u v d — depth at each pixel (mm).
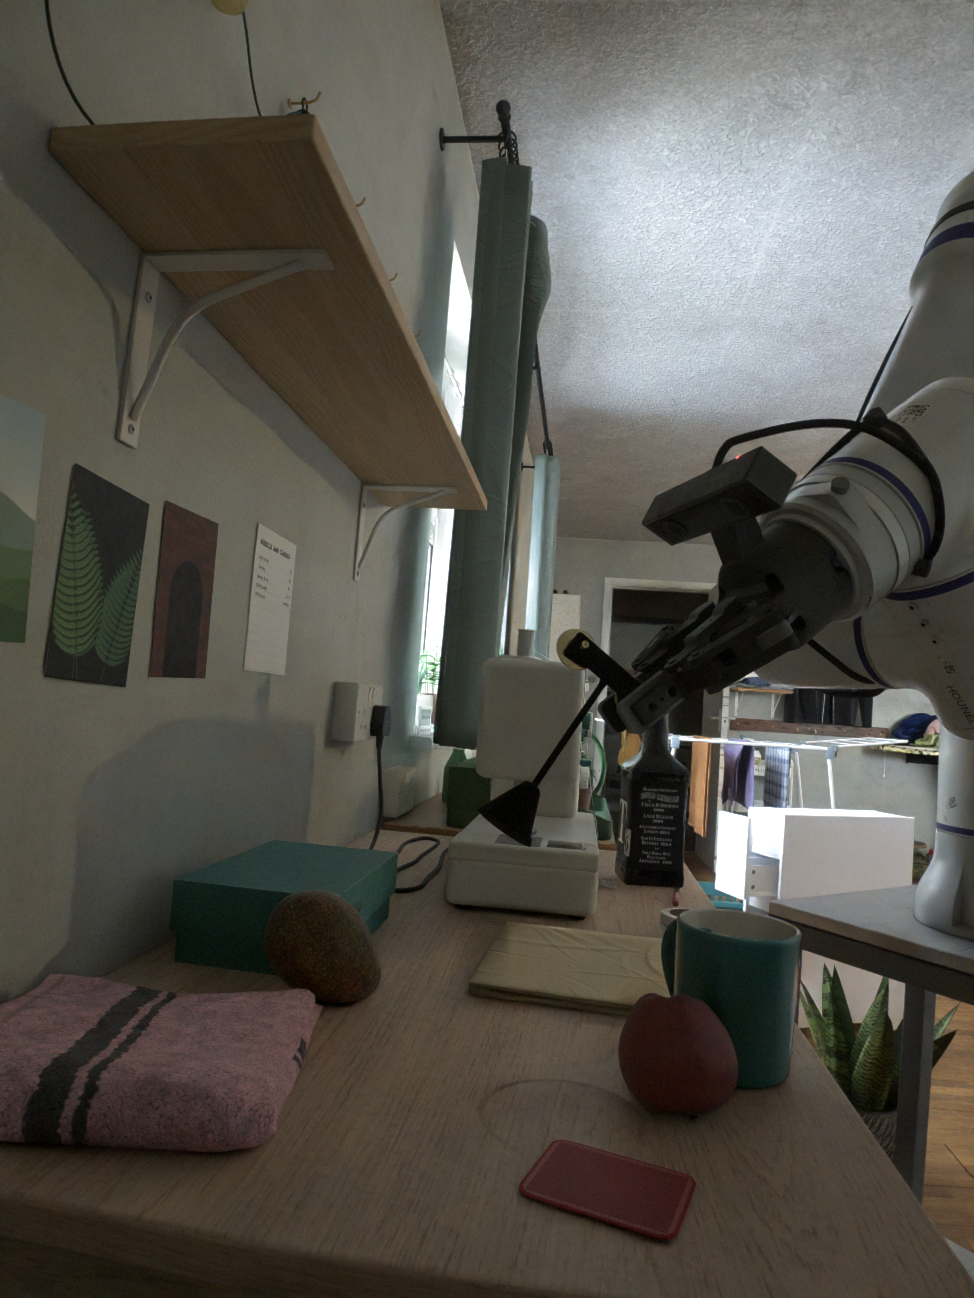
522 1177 384
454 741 1515
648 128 1840
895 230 2137
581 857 884
